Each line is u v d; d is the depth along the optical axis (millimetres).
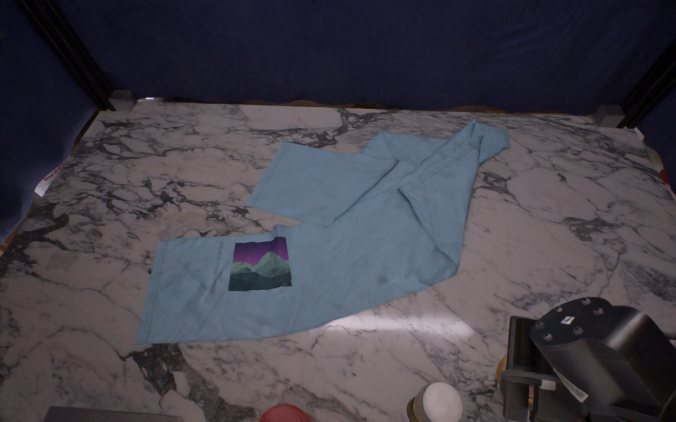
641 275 574
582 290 561
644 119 745
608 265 585
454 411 339
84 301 567
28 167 684
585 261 590
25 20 653
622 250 600
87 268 600
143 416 464
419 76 738
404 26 664
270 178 702
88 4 666
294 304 556
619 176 690
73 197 687
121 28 710
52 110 720
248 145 758
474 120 758
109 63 767
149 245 623
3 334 540
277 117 807
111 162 738
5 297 574
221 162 732
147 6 668
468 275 580
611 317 214
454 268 580
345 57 723
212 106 833
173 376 502
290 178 701
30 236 639
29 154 678
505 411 336
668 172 684
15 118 638
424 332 529
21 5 625
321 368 504
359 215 648
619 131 760
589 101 756
